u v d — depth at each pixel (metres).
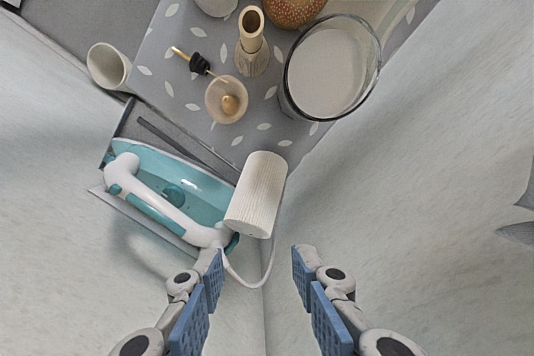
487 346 0.150
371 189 0.366
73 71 0.915
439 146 0.297
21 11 1.042
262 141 0.334
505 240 0.177
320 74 0.192
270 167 0.275
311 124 0.319
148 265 0.334
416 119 0.378
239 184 0.281
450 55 0.410
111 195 0.408
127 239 0.350
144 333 0.055
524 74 0.254
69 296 0.233
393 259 0.252
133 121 0.348
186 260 0.399
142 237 0.375
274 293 0.425
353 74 0.190
